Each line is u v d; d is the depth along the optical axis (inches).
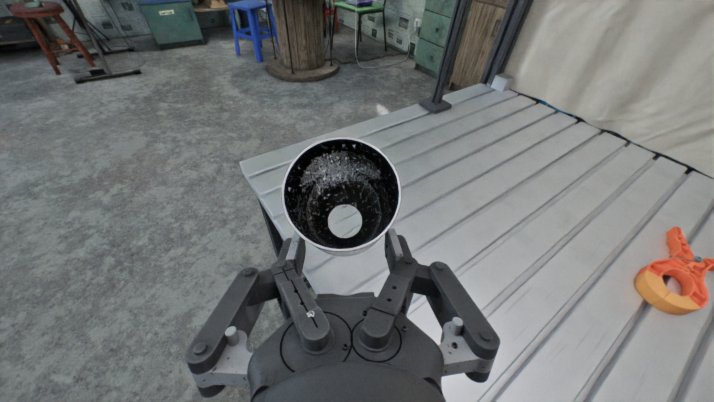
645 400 10.81
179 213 53.19
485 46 80.87
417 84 100.40
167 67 101.08
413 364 4.32
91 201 54.32
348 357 4.42
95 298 41.08
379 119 25.09
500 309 13.12
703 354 12.13
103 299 41.03
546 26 26.18
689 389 11.14
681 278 14.45
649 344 12.30
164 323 39.05
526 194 18.88
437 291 6.42
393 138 23.00
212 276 44.37
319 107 85.08
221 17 136.59
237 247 48.40
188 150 67.10
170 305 40.85
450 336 5.06
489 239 16.02
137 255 46.42
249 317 6.02
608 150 23.18
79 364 35.14
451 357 4.69
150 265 45.24
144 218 51.96
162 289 42.50
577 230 17.43
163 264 45.47
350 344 4.63
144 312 39.98
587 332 12.55
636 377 11.35
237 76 98.31
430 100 27.19
